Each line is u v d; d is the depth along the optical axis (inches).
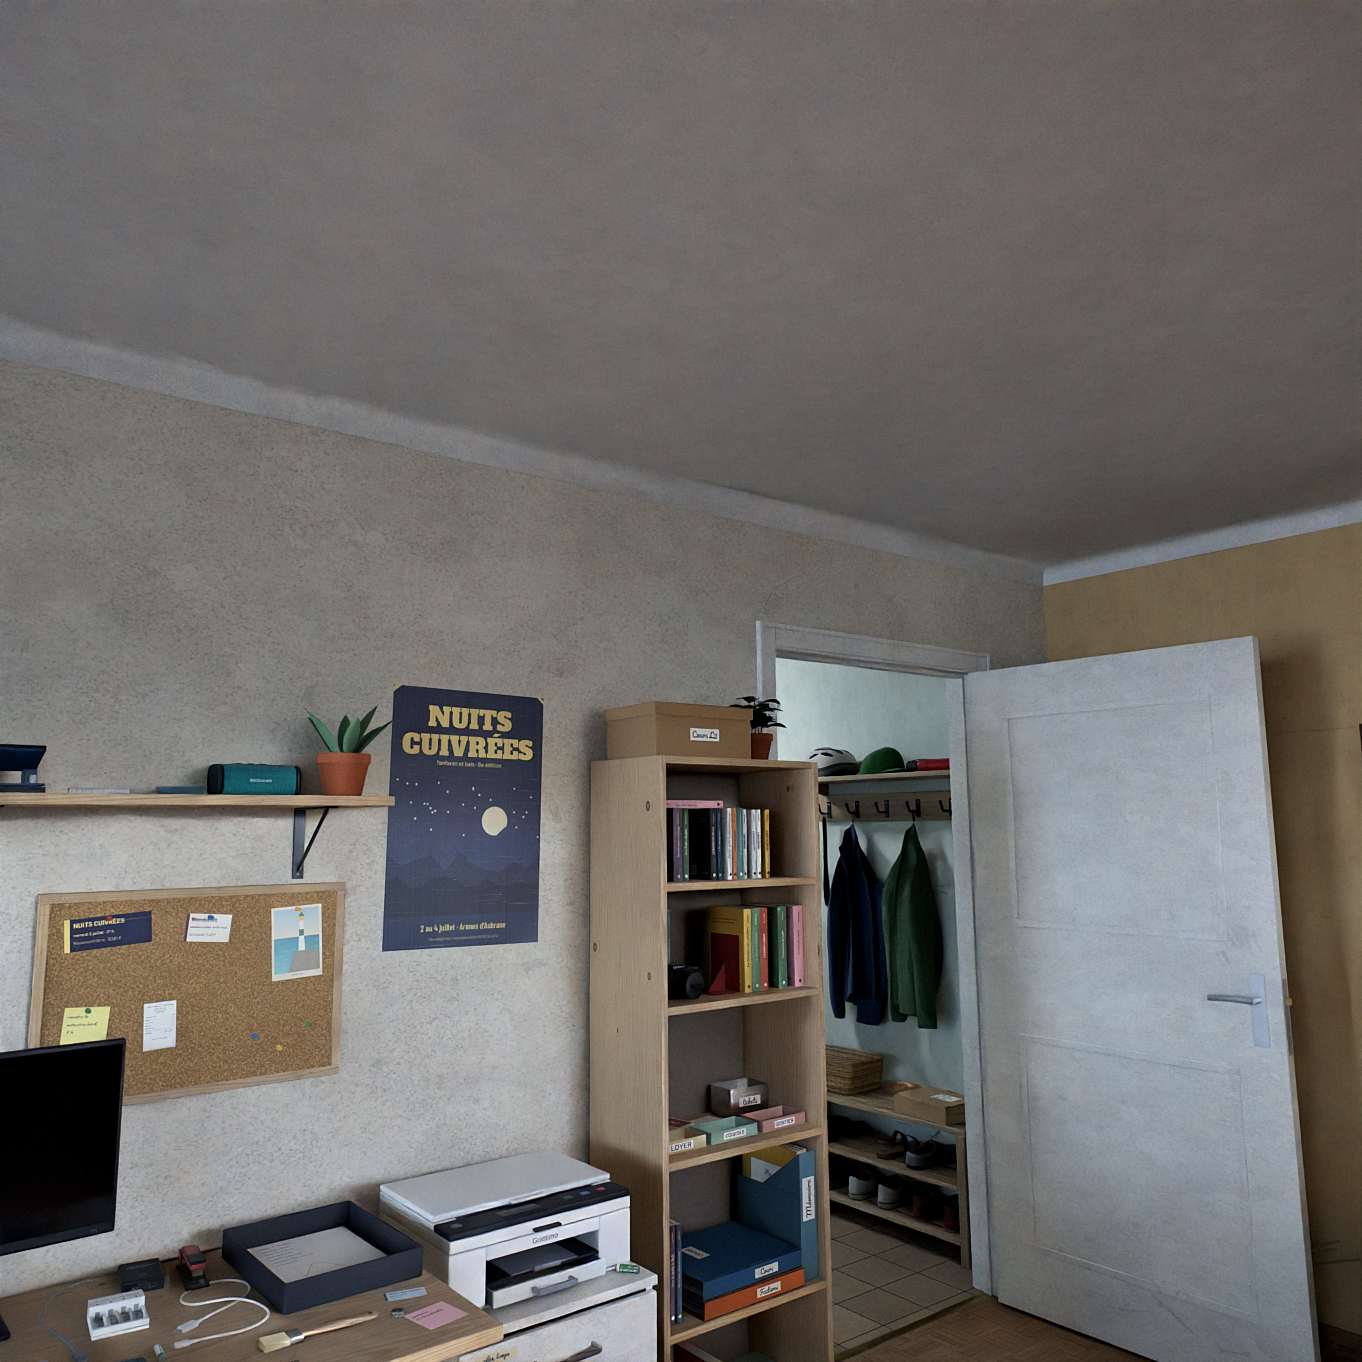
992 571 158.29
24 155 62.90
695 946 117.11
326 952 92.80
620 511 118.17
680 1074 114.01
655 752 104.13
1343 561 133.47
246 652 92.18
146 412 89.49
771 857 118.40
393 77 56.55
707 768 112.77
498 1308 81.73
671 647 120.36
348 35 53.57
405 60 55.32
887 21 52.94
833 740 197.61
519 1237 83.79
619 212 69.01
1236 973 121.50
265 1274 74.70
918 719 182.75
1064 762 139.34
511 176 65.13
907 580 146.52
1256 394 99.38
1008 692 146.39
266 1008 89.32
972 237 72.35
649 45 54.39
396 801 98.77
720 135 61.46
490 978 102.51
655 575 120.13
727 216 69.57
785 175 65.27
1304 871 134.16
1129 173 65.47
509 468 110.02
